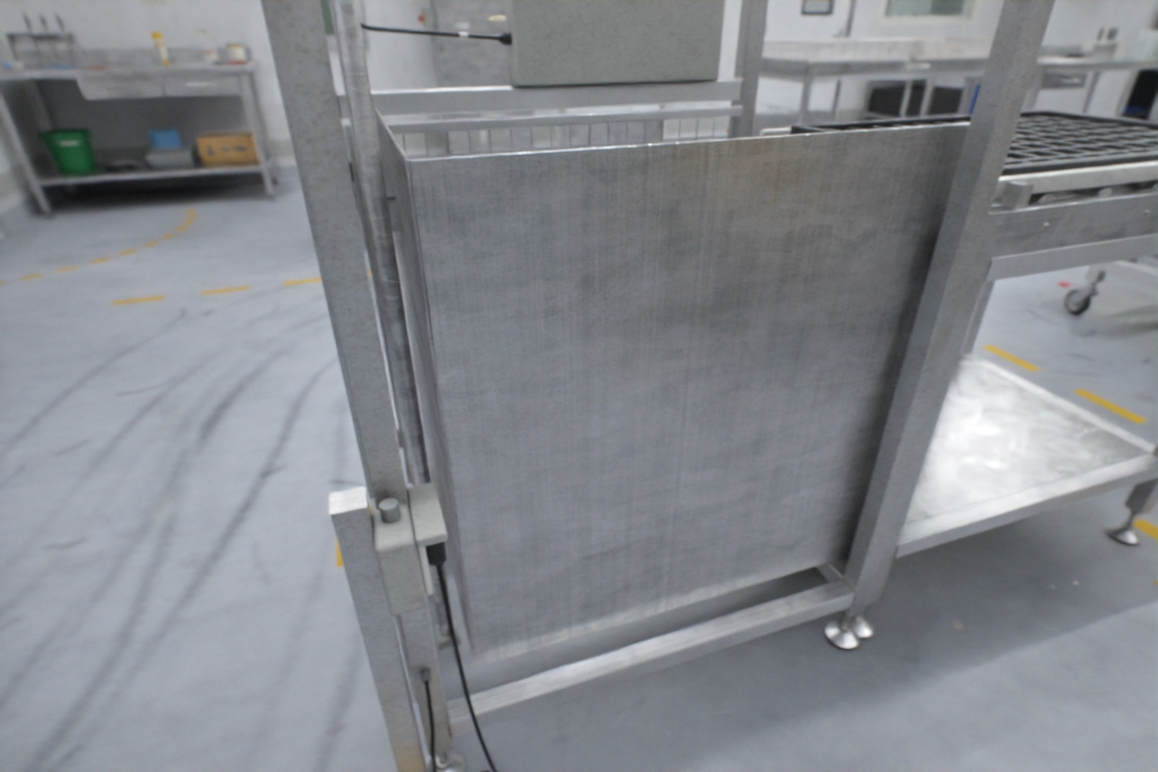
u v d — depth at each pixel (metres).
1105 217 0.994
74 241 3.841
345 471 1.852
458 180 0.685
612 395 0.890
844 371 1.023
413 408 0.902
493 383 0.817
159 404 2.185
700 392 0.941
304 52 0.539
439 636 1.139
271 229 4.045
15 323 2.786
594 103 1.234
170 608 1.420
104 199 4.766
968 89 5.093
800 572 1.504
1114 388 2.248
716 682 1.254
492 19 4.875
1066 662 1.290
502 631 1.041
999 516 1.317
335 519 0.720
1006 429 1.583
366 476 0.800
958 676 1.263
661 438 0.958
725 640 1.170
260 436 2.012
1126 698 1.221
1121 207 0.995
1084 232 0.994
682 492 1.029
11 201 4.096
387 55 5.126
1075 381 2.293
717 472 1.034
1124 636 1.343
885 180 0.873
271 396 2.228
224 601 1.437
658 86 1.260
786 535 1.176
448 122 1.147
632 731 1.169
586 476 0.944
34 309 2.922
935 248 0.939
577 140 5.945
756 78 1.320
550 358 0.828
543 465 0.907
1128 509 1.692
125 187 4.953
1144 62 4.799
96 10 4.422
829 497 1.165
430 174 0.672
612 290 0.811
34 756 1.134
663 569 1.104
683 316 0.867
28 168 4.149
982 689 1.239
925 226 0.936
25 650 1.326
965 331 1.009
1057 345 2.547
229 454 1.928
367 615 0.802
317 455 1.922
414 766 0.975
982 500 1.349
